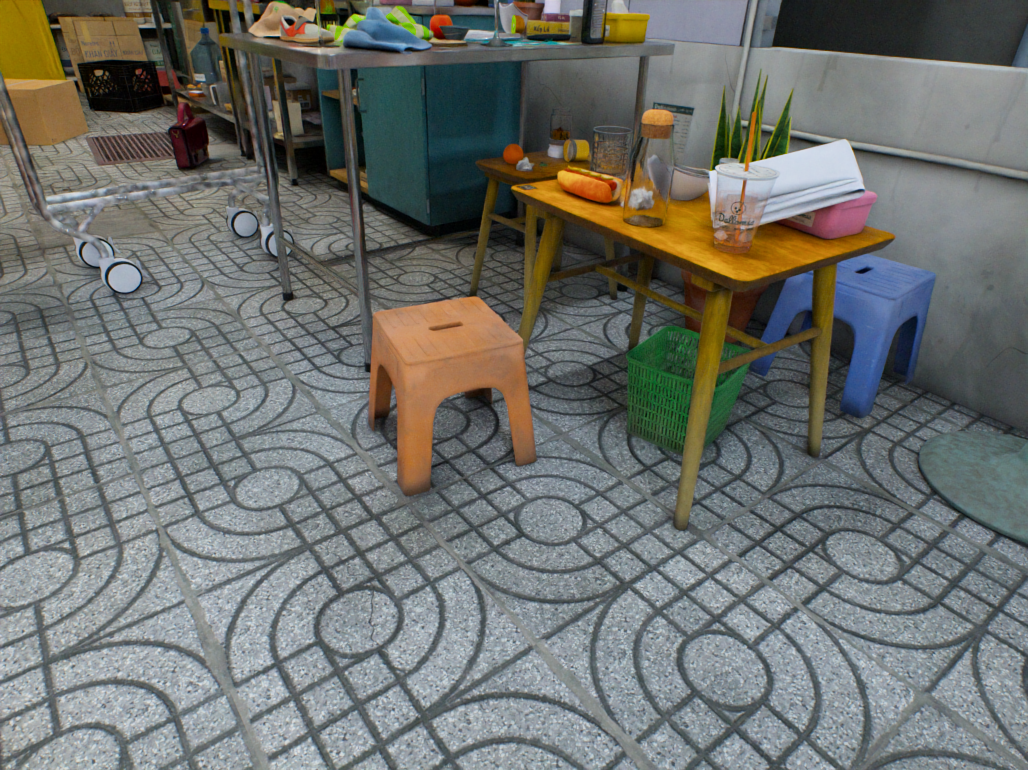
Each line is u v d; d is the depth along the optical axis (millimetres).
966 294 1541
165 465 1344
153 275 2211
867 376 1444
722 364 1132
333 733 871
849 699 933
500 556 1152
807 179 1071
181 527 1193
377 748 856
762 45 1764
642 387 1390
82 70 4807
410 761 842
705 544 1190
